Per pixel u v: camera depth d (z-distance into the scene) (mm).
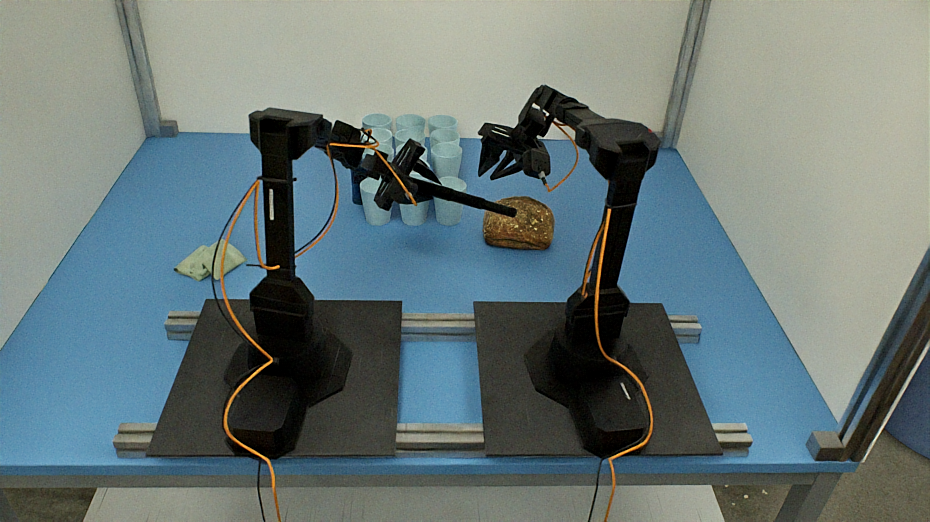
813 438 1218
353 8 1897
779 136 1512
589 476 1229
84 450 1171
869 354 1199
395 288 1544
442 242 1690
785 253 1482
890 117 1152
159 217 1724
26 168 1427
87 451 1170
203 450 1124
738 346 1442
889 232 1151
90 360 1334
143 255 1600
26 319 1416
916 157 1090
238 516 1690
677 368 1317
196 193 1817
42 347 1356
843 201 1279
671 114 2065
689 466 1208
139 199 1784
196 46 1940
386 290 1537
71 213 1614
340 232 1705
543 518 1720
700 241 1739
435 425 1193
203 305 1401
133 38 1883
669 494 1790
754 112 1628
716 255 1695
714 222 1811
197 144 2025
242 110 2052
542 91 1334
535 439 1170
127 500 1711
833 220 1310
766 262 1563
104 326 1410
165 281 1530
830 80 1324
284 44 1946
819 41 1362
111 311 1446
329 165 1961
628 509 1750
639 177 1054
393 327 1374
